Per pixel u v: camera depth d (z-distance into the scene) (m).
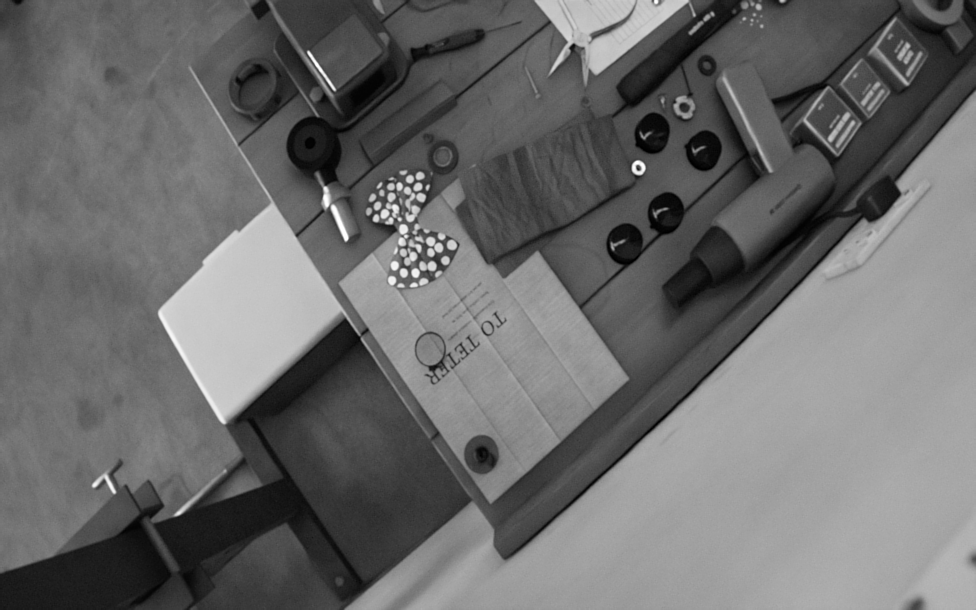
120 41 1.838
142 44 1.836
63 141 1.805
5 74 1.832
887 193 0.633
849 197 0.806
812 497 0.307
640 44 0.885
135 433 1.716
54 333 1.744
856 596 0.213
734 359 0.718
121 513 0.888
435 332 0.840
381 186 0.852
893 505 0.241
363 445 1.716
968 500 0.200
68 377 1.731
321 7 0.779
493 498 0.819
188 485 1.702
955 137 0.677
